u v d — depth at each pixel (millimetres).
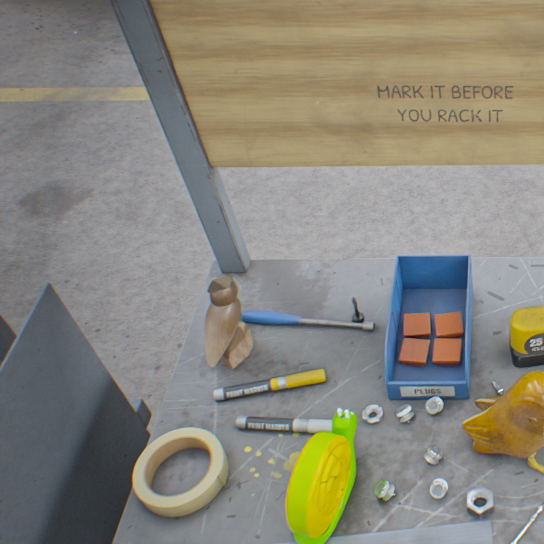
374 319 1093
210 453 949
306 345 1062
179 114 945
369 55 896
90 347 1083
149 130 2847
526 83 924
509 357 1045
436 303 1108
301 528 827
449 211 2529
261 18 861
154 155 2745
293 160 1009
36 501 956
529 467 932
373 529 880
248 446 955
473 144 991
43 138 2819
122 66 3147
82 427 1061
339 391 1010
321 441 850
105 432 1121
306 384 1010
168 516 892
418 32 874
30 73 3117
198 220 2510
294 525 827
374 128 972
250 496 909
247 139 984
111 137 2819
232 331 999
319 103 944
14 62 3174
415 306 1104
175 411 991
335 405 995
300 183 2633
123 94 3008
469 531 876
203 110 951
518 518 888
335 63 903
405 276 1106
